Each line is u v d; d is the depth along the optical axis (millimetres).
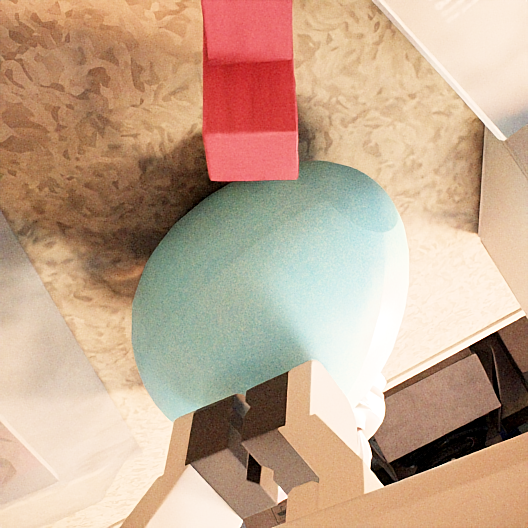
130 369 287
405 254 197
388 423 2581
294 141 50
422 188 265
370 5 187
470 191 280
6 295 223
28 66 163
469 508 115
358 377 198
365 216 187
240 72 52
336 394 179
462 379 2568
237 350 189
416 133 238
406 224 281
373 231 187
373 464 4218
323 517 129
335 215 185
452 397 2577
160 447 359
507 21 160
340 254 184
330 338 188
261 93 51
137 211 216
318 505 142
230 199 197
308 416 162
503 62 171
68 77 170
